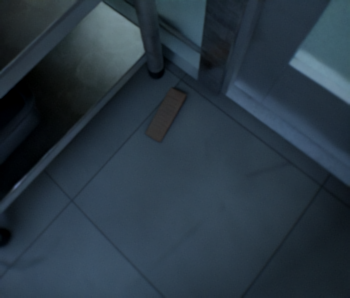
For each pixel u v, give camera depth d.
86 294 0.717
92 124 0.885
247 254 0.708
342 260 0.675
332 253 0.684
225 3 0.534
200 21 0.972
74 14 0.490
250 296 0.673
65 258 0.755
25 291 0.735
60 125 0.731
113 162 0.835
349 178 0.739
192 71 0.870
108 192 0.806
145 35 0.702
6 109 0.761
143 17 0.639
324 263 0.678
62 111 0.744
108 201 0.797
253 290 0.677
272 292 0.670
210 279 0.698
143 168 0.819
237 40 0.625
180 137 0.839
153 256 0.733
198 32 0.875
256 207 0.746
